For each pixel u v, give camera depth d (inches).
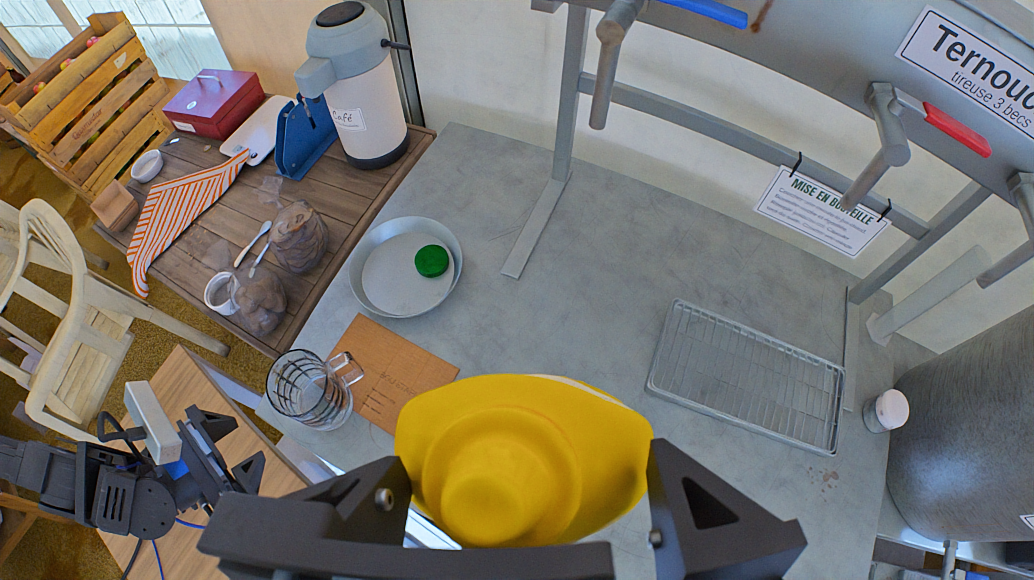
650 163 34.13
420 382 23.21
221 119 37.46
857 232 20.98
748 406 22.61
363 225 31.10
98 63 36.30
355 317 24.90
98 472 11.82
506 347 24.41
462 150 31.29
